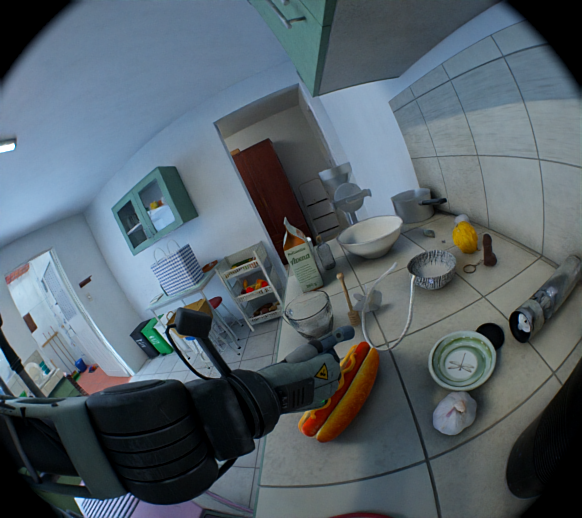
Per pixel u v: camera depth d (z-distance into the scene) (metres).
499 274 0.280
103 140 1.155
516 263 0.267
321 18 0.164
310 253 0.526
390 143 0.830
